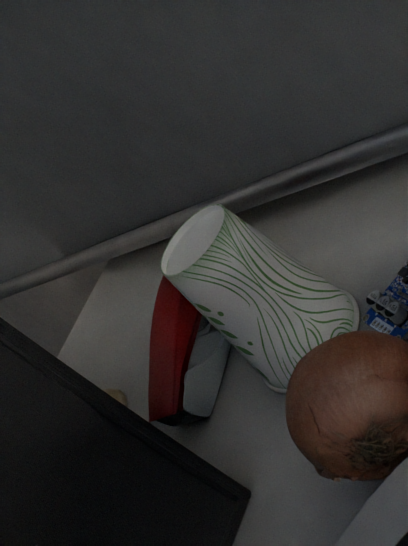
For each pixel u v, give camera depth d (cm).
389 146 49.4
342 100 48.9
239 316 46.1
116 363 70.0
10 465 36.9
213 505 44.2
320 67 47.4
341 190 60.3
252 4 45.3
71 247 78.2
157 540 41.3
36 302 130.4
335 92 48.6
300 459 45.1
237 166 58.3
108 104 57.9
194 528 43.0
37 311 133.4
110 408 40.9
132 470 41.2
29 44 55.4
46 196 72.0
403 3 41.2
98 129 60.8
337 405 35.4
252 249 45.6
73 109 59.9
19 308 135.4
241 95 52.0
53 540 37.5
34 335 143.1
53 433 38.8
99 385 69.8
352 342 36.9
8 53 57.1
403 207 53.0
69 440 39.2
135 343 69.7
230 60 49.7
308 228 60.5
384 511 33.0
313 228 59.9
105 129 60.5
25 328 142.0
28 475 37.4
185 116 55.8
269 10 45.2
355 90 47.8
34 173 69.5
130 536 40.3
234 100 52.6
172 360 54.2
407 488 32.9
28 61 57.0
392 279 49.2
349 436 35.3
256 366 49.3
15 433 37.4
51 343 143.1
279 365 48.0
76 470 39.1
